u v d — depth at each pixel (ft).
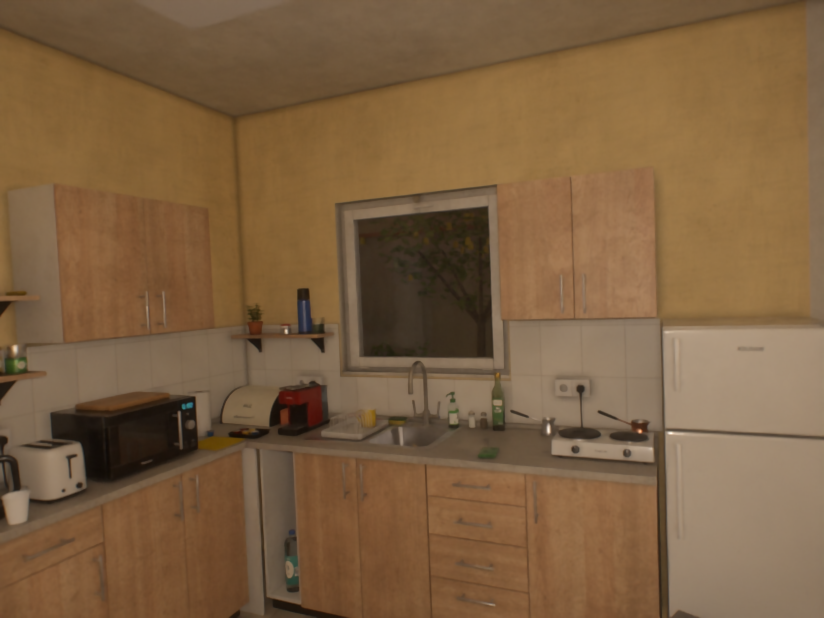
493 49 8.814
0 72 7.510
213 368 10.883
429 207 10.128
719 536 6.537
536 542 7.568
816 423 6.103
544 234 8.195
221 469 8.889
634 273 7.734
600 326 8.900
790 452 6.213
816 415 6.100
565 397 9.174
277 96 10.487
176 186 10.187
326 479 8.865
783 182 7.855
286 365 11.362
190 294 9.144
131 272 8.141
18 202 7.463
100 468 7.470
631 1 7.492
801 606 6.245
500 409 9.323
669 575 6.781
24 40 7.803
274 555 9.672
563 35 8.422
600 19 7.963
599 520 7.224
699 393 6.546
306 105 10.900
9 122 7.601
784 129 7.820
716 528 6.545
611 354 8.855
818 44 7.617
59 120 8.233
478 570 7.921
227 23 7.653
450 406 9.986
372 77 9.753
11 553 6.034
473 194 9.856
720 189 8.167
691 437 6.603
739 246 8.108
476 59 9.169
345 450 8.552
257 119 11.379
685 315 8.434
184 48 8.354
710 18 8.065
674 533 6.729
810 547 6.183
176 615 8.022
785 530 6.270
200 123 10.750
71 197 7.340
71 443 7.058
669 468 6.715
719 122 8.130
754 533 6.393
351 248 10.811
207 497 8.607
